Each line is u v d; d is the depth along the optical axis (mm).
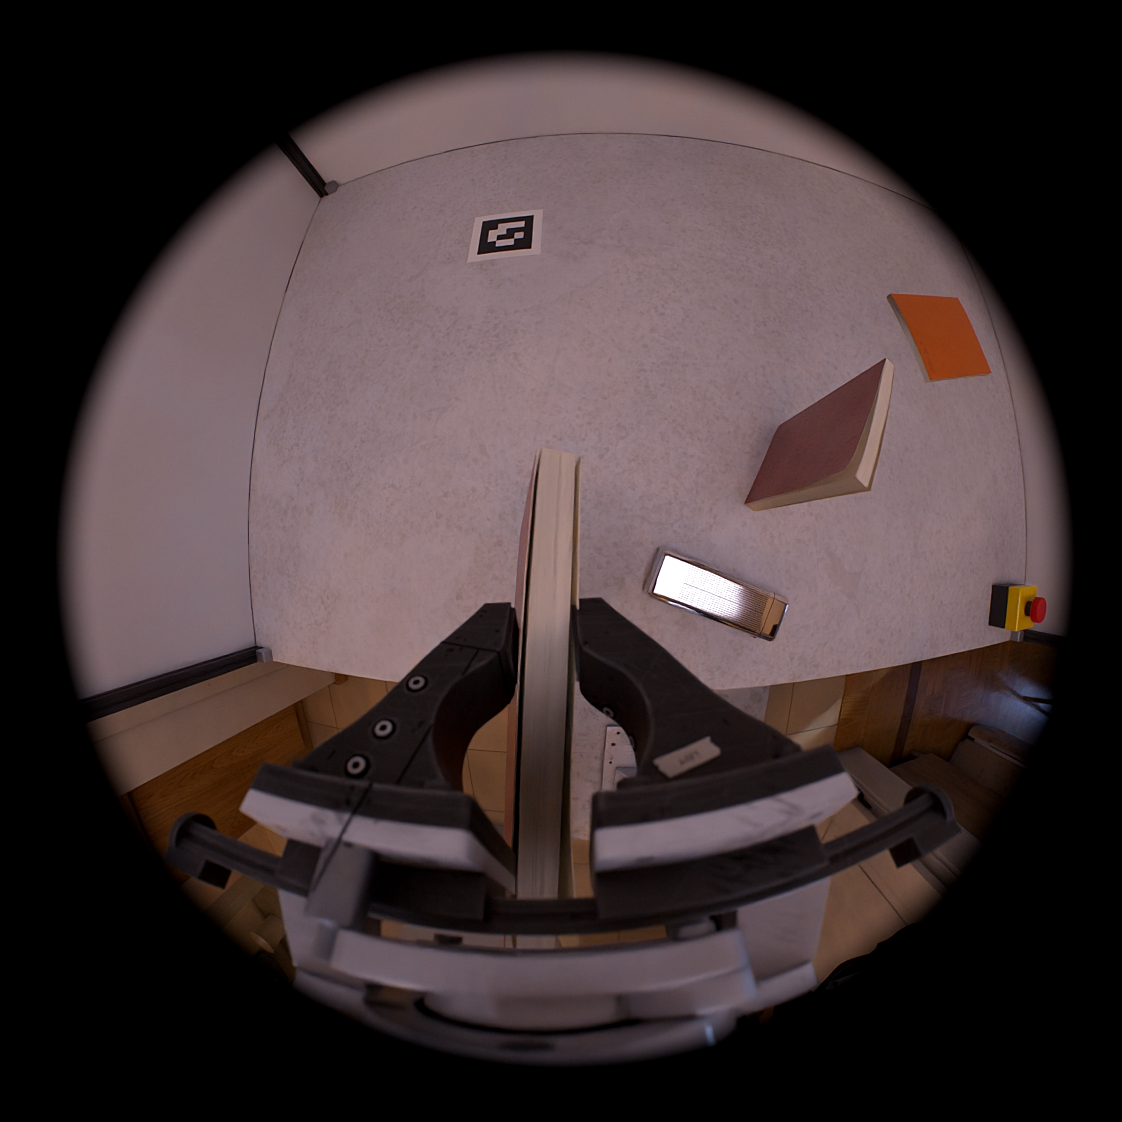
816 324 332
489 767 1150
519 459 365
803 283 330
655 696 71
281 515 390
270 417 388
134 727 367
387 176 363
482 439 367
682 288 344
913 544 333
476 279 360
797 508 346
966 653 989
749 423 346
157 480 243
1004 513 313
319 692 1193
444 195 358
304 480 385
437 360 367
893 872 513
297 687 916
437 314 365
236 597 372
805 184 315
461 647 88
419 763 57
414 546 376
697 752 57
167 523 261
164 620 254
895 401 327
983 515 318
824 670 349
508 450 365
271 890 1332
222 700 620
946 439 321
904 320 307
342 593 386
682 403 351
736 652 356
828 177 309
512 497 367
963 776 722
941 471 324
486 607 104
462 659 84
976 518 320
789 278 331
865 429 176
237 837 690
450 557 374
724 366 345
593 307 353
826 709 1056
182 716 493
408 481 374
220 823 642
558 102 279
